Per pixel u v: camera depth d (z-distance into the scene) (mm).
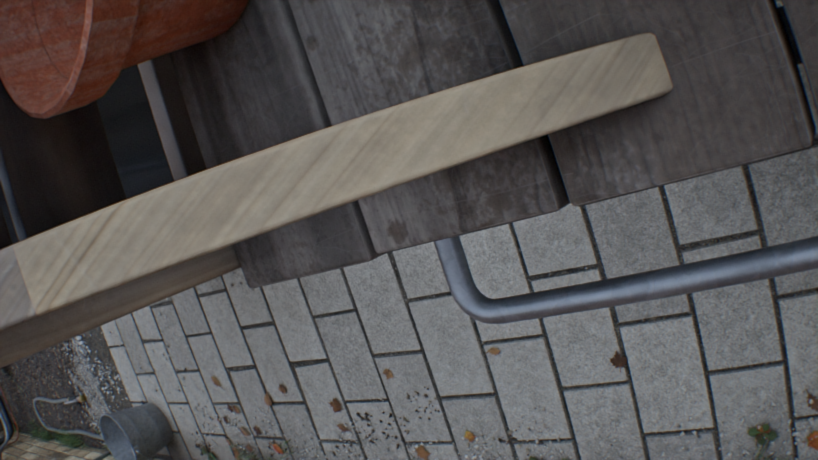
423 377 1590
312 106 322
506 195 270
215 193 190
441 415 1588
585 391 1319
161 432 2454
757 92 195
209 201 190
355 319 1682
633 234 1169
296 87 325
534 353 1375
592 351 1288
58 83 306
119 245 186
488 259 1387
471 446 1554
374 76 294
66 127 373
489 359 1454
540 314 384
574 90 208
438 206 293
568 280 1283
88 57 247
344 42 299
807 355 997
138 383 2563
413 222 304
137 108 1391
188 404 2354
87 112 384
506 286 1377
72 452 3182
